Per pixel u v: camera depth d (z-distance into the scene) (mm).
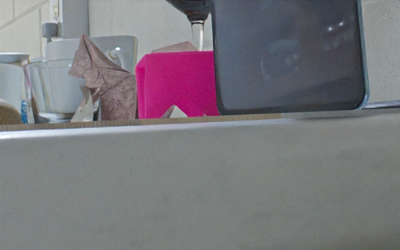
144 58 439
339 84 383
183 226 267
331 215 299
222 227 274
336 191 302
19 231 239
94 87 589
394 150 320
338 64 384
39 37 1796
